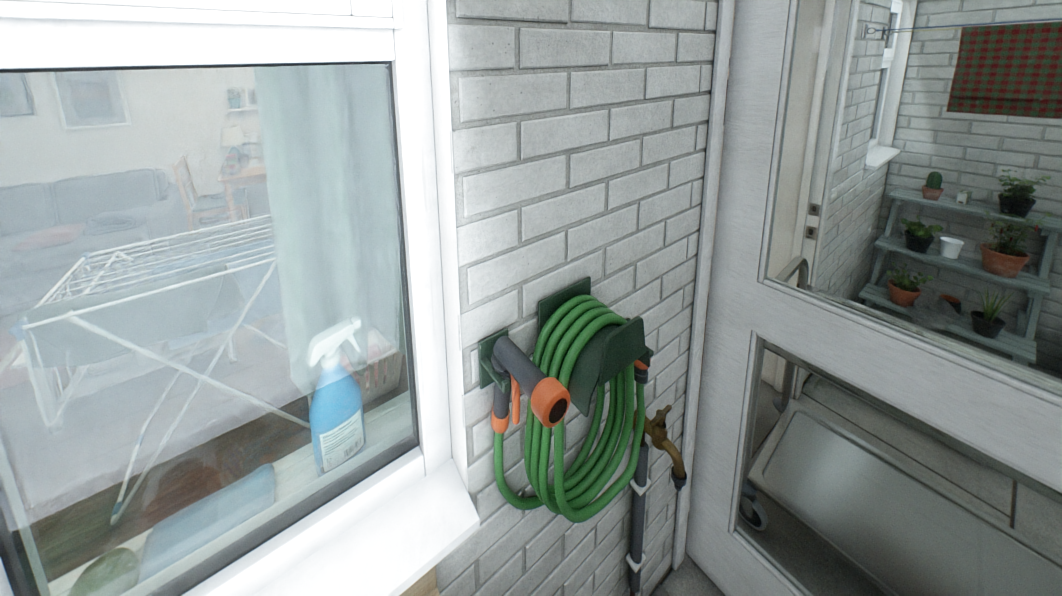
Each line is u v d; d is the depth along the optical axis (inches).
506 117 22.28
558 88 24.17
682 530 45.20
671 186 33.78
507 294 24.22
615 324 25.68
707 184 36.67
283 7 16.46
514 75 22.09
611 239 29.76
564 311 25.77
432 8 20.27
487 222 22.32
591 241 28.31
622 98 28.01
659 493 41.36
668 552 45.57
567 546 32.28
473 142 20.96
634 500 37.05
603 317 24.68
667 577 45.33
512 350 21.59
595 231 28.42
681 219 35.66
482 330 23.35
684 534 45.75
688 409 41.50
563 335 24.87
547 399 18.22
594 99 26.25
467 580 25.72
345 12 17.93
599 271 29.46
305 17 17.00
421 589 22.14
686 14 31.30
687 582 44.84
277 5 16.33
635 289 33.08
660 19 29.32
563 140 25.05
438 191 22.70
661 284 35.57
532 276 25.42
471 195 21.45
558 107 24.45
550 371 23.68
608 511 35.76
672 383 39.86
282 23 16.53
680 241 36.26
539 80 23.15
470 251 21.87
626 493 37.20
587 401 21.76
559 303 26.71
